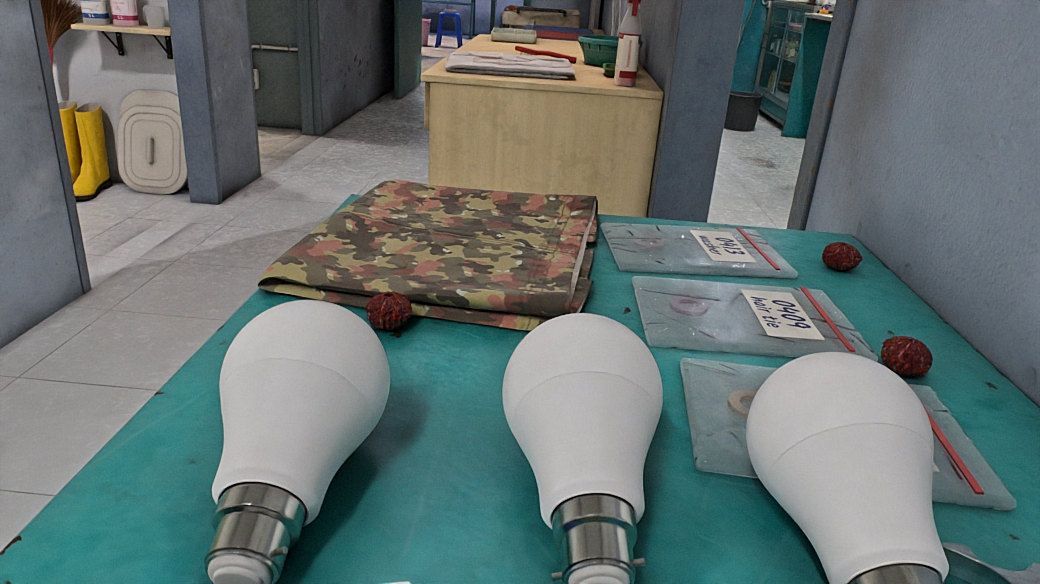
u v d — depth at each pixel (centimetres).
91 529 23.1
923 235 46.5
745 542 24.5
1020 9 38.3
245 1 326.3
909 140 49.4
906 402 22.9
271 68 451.2
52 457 154.9
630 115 167.4
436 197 55.4
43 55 200.4
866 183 55.6
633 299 42.5
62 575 21.3
